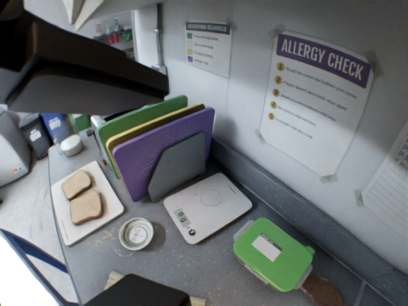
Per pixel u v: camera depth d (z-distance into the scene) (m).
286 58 0.337
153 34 0.683
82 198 0.514
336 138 0.328
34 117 1.676
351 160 0.319
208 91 0.584
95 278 0.356
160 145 0.462
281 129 0.430
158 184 0.522
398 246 0.259
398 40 0.164
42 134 1.871
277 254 0.367
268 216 0.523
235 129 0.565
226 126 0.593
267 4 0.298
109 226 0.480
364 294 0.306
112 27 2.117
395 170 0.234
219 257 0.433
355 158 0.309
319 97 0.322
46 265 0.997
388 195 0.258
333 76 0.279
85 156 0.703
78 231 0.441
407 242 0.244
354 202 0.341
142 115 0.514
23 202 1.412
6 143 1.384
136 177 0.472
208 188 0.578
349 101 0.275
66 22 1.589
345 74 0.258
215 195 0.558
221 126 0.613
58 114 1.937
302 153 0.411
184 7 0.476
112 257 0.411
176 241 0.463
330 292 0.322
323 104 0.321
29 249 0.455
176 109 0.592
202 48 0.509
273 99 0.411
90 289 0.328
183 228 0.474
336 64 0.263
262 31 0.346
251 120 0.498
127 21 2.212
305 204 0.437
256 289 0.369
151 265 0.408
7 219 1.236
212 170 0.662
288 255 0.364
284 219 0.514
